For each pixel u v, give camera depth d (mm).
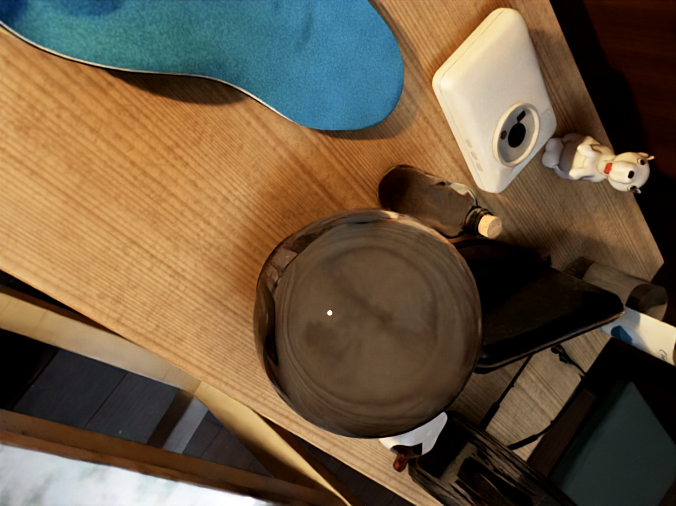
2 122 366
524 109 551
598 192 730
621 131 779
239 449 1346
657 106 702
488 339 550
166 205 436
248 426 877
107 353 858
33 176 384
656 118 720
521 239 678
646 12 602
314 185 501
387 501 1709
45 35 350
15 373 1024
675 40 609
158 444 968
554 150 643
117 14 373
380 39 484
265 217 485
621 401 1222
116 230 423
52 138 383
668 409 1714
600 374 1845
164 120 417
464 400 717
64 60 373
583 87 651
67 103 381
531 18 576
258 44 429
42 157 383
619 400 1222
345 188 520
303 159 487
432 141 558
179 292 464
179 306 468
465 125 531
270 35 432
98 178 405
